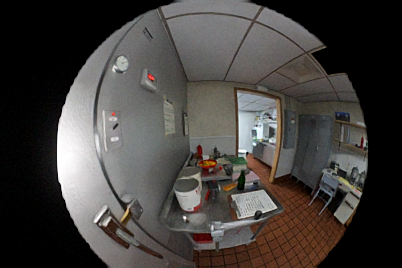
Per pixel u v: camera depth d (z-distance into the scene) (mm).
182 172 629
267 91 1267
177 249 348
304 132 1345
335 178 389
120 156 184
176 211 452
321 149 893
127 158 218
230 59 637
